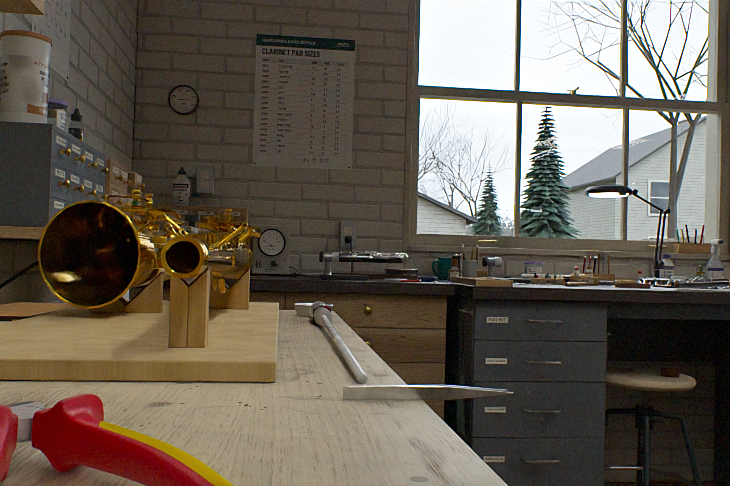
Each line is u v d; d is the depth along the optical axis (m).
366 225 2.996
